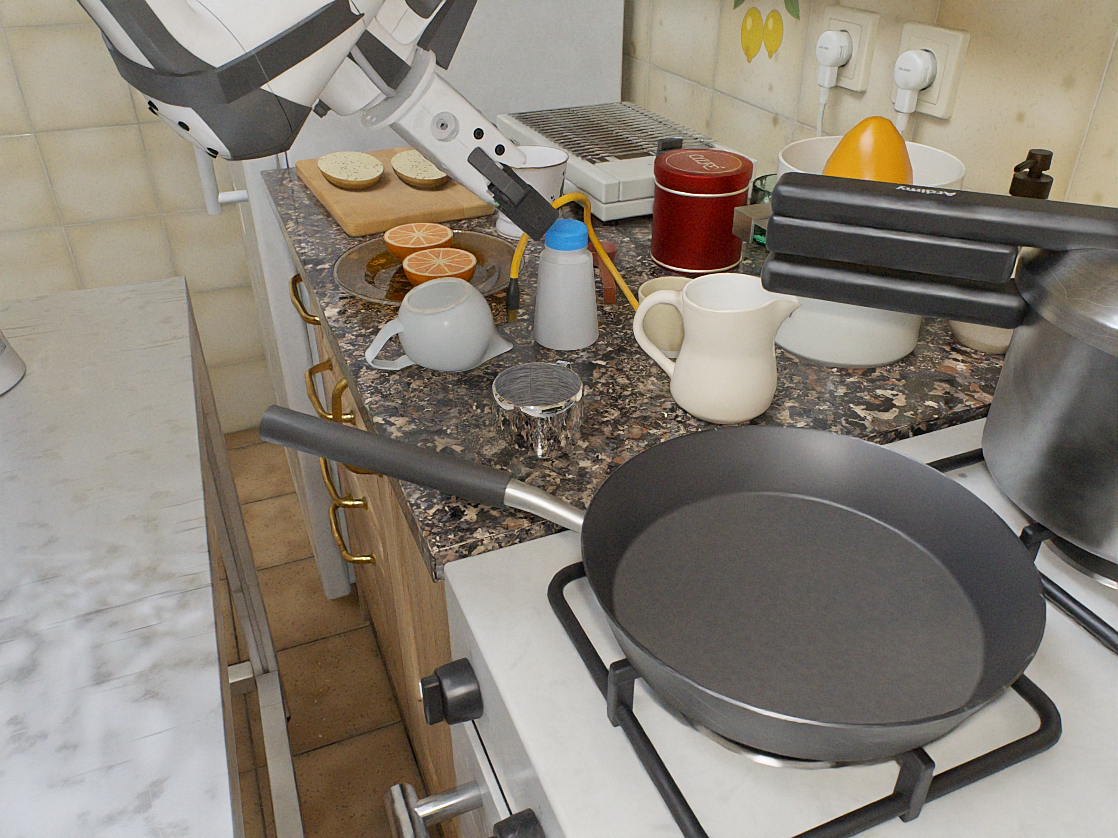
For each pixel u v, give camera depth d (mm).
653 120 1298
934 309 553
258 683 1453
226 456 1248
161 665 590
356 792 1438
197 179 2003
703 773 445
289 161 1312
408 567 994
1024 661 393
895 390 751
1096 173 761
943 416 718
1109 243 498
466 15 644
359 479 1293
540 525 604
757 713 371
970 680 437
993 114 845
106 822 494
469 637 543
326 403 1559
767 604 481
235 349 2233
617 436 692
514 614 538
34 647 603
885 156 723
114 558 680
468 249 1022
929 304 553
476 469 490
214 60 461
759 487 563
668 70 1377
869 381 764
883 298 562
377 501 1125
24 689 573
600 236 1058
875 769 447
